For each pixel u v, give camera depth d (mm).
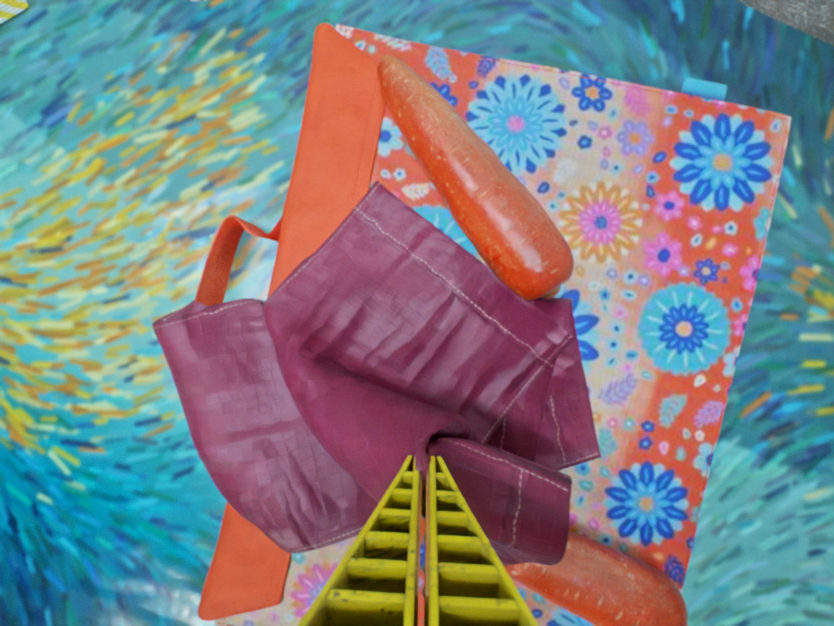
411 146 215
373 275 227
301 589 239
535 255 193
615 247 229
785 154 238
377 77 232
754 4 239
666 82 240
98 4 253
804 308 239
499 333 219
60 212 256
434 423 151
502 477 153
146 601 257
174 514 255
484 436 223
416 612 92
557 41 243
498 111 231
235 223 236
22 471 259
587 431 229
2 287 258
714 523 242
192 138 252
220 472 223
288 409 230
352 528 218
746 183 227
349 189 233
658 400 229
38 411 258
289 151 250
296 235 234
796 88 238
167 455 255
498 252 200
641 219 228
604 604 195
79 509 258
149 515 256
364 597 88
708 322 228
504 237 196
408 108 207
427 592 91
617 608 195
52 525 258
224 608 239
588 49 242
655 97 229
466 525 112
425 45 233
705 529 243
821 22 237
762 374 240
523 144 231
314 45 235
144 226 254
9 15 253
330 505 223
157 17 252
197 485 254
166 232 253
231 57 250
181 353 215
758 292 240
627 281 229
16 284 257
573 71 230
